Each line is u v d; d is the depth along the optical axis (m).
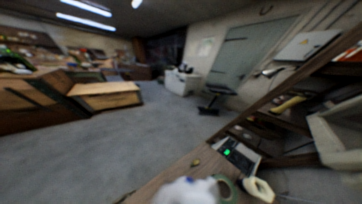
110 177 0.645
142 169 0.713
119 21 2.170
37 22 2.513
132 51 4.263
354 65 0.256
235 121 0.597
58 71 1.043
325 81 0.951
